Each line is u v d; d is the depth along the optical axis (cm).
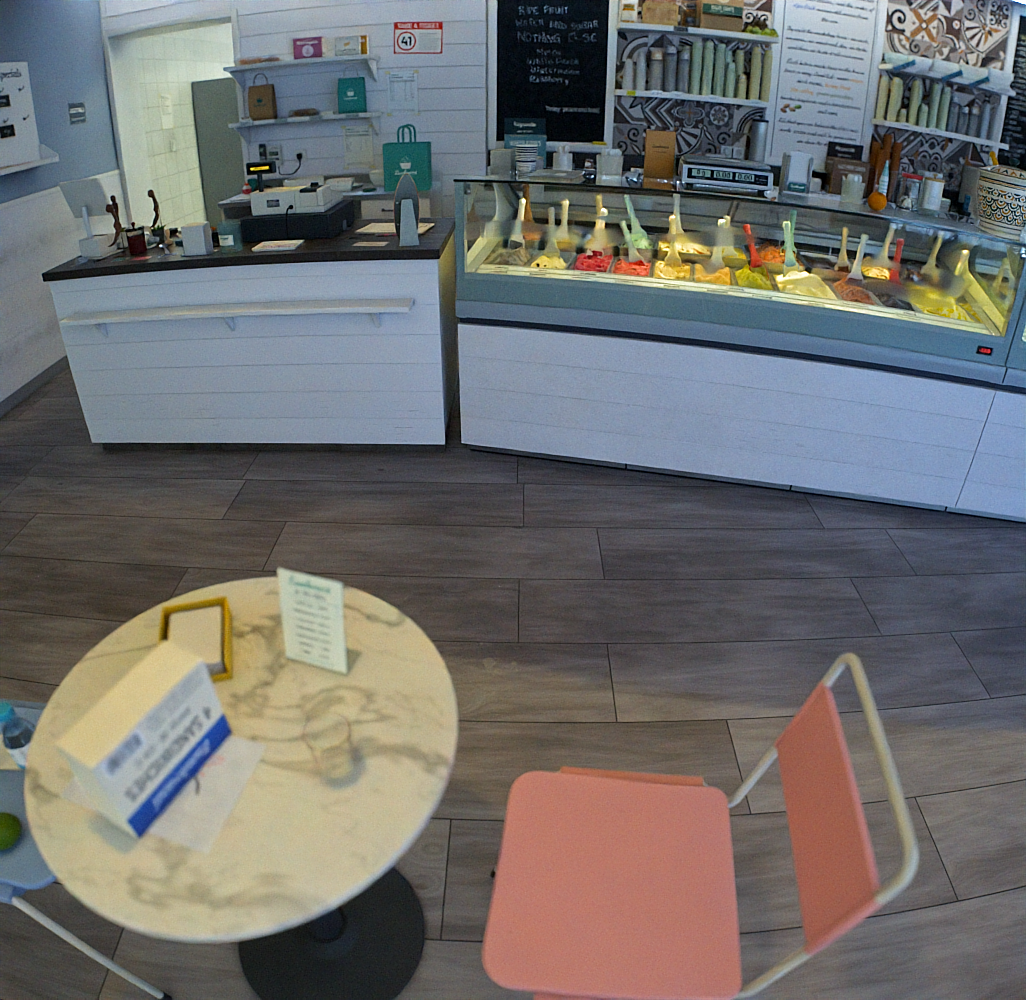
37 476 281.0
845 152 441.2
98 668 91.2
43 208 358.4
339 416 286.8
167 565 229.1
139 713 67.7
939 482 248.4
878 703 177.4
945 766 156.5
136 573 224.5
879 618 208.3
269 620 102.4
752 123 429.7
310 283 256.2
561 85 429.3
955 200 454.5
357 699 89.7
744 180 225.9
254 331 266.5
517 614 212.8
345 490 274.0
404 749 82.8
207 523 252.2
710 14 398.4
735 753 165.8
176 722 72.6
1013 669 184.3
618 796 106.6
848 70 412.1
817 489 271.8
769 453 261.4
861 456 251.9
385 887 132.7
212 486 275.4
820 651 196.6
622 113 439.2
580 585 225.1
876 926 121.8
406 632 101.2
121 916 59.9
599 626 208.2
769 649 198.2
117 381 277.9
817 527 253.7
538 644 201.5
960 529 251.6
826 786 79.5
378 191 410.0
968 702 174.7
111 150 425.2
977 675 183.5
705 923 86.6
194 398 282.5
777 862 138.2
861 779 155.9
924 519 258.1
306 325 265.3
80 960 110.9
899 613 209.9
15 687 174.5
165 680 72.2
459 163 444.8
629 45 414.1
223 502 265.1
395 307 249.5
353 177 447.6
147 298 258.1
